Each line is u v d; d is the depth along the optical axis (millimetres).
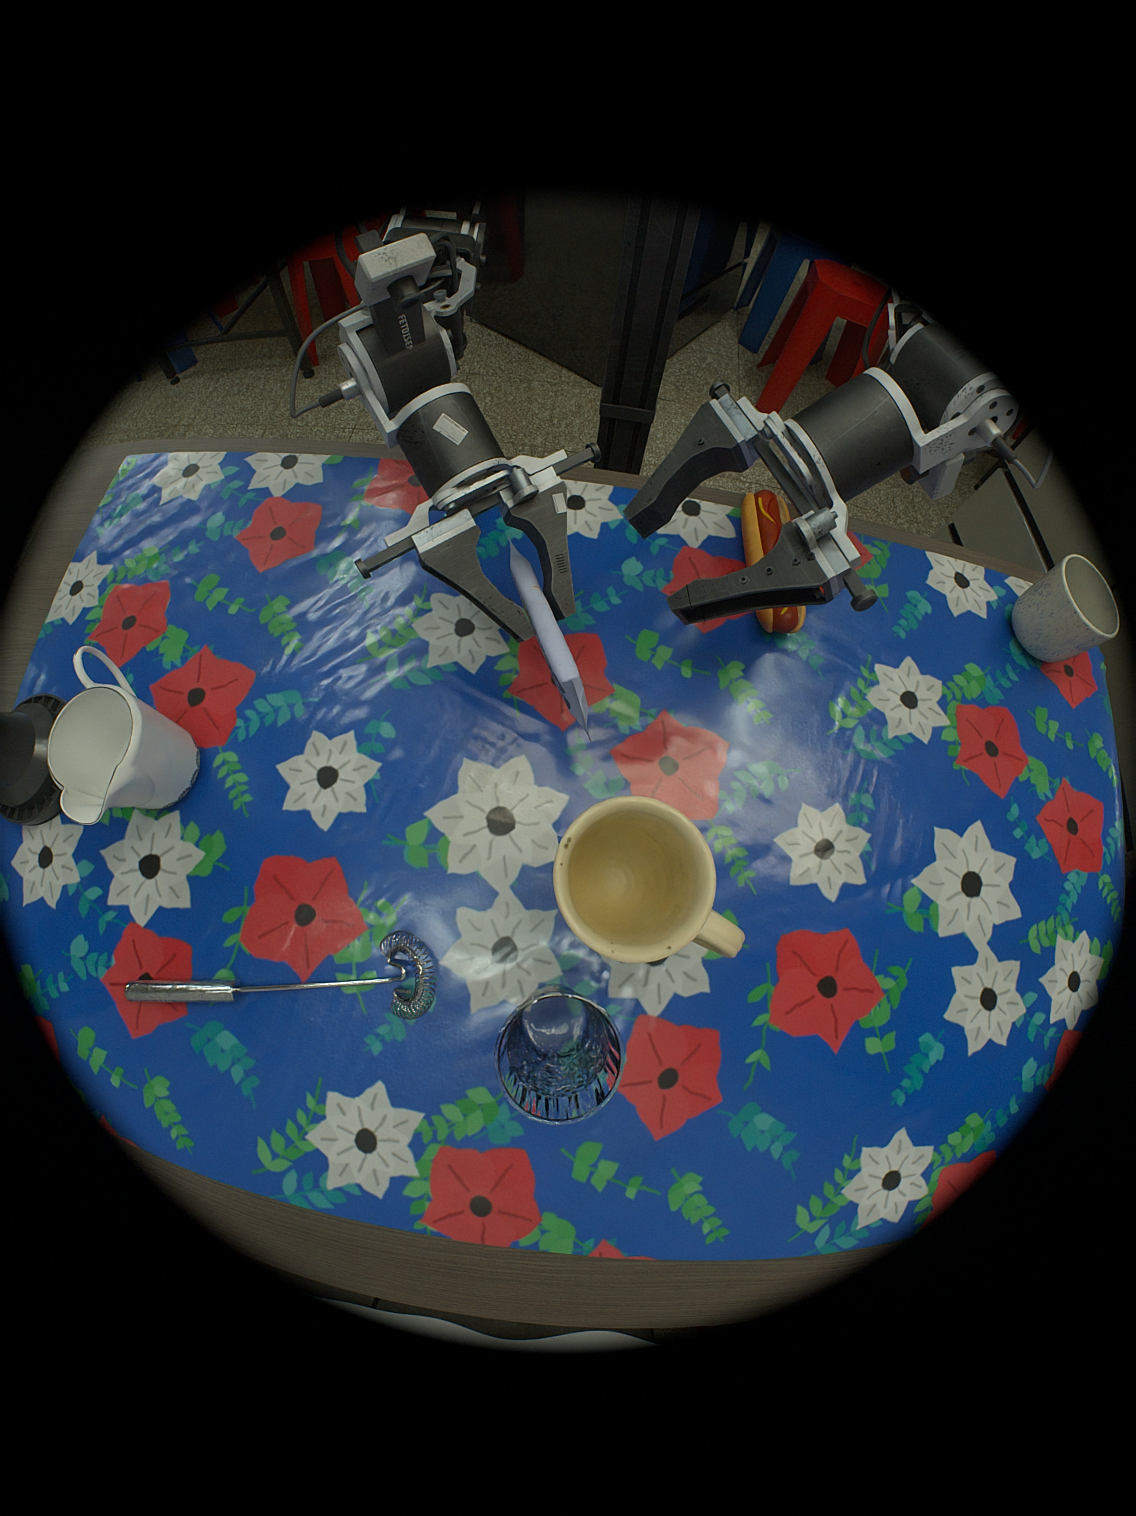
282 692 408
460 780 396
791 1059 355
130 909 358
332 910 367
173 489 456
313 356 1535
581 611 438
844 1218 325
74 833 369
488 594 322
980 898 391
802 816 402
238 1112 327
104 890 360
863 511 1506
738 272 1520
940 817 407
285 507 454
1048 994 372
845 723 424
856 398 227
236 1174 315
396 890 373
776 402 1526
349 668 415
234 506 453
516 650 426
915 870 395
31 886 355
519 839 387
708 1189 330
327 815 385
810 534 241
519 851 385
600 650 430
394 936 345
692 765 408
